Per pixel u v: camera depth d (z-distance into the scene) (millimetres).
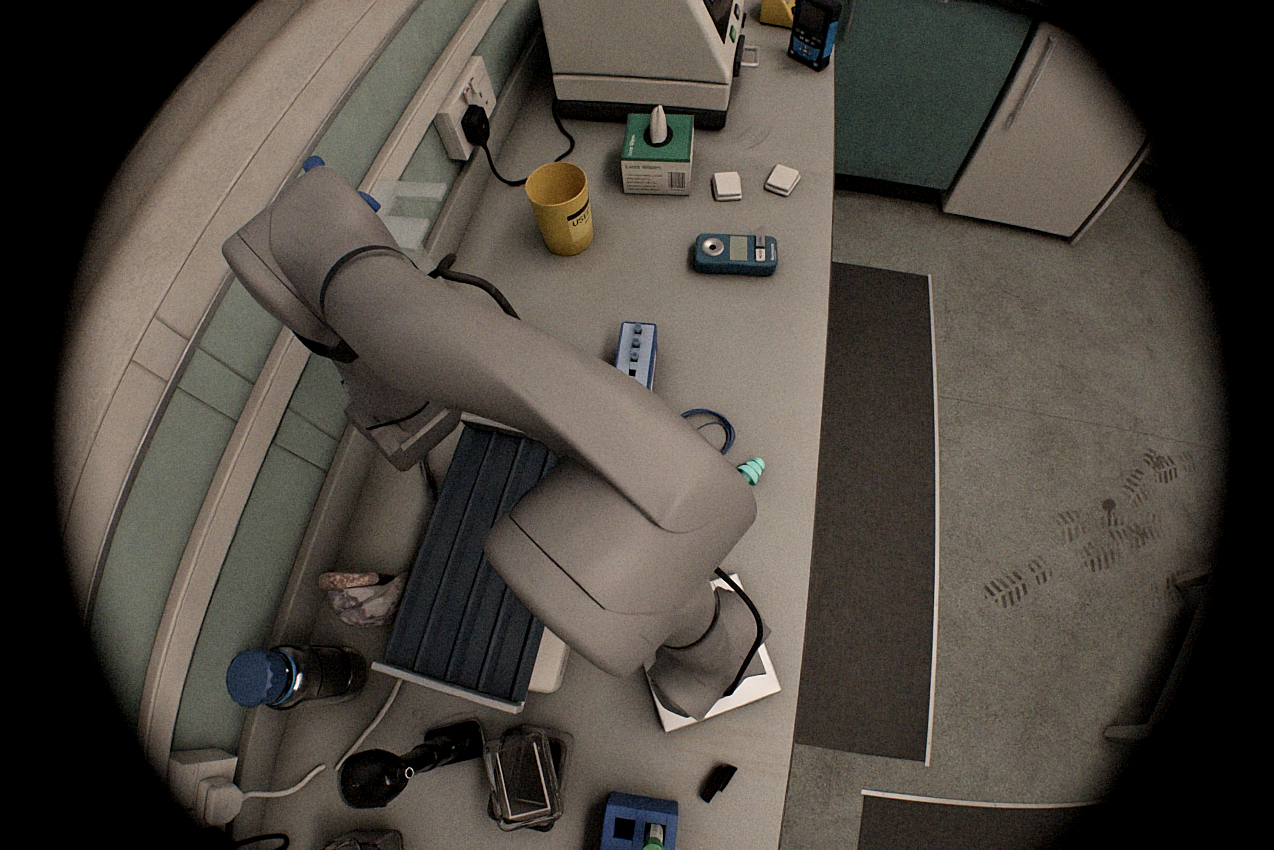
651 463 148
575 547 144
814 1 856
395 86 622
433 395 159
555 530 147
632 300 776
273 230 222
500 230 843
